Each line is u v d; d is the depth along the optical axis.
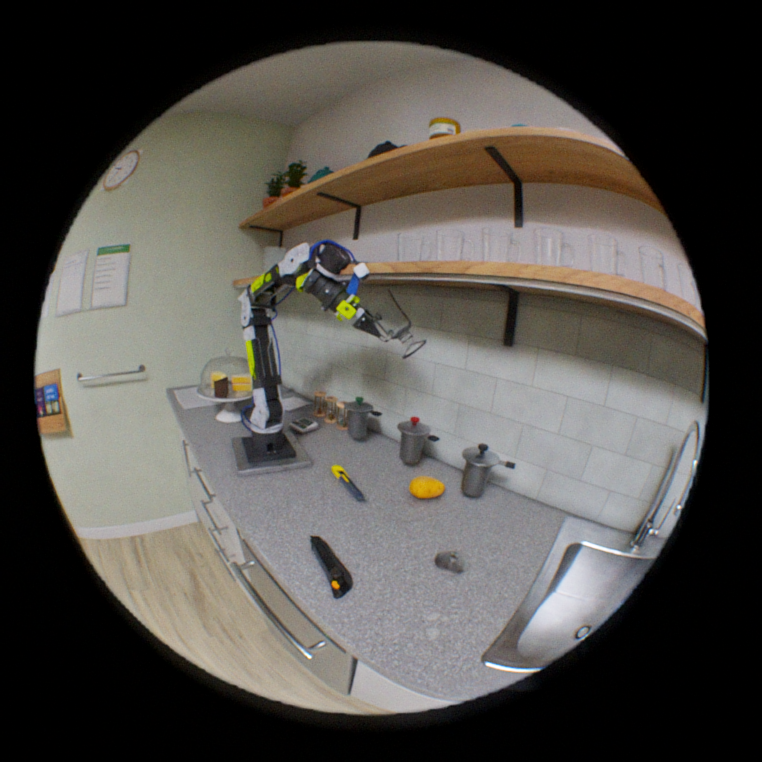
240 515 0.555
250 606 1.014
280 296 1.500
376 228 0.991
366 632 0.322
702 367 0.283
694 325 0.212
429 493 0.676
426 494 0.676
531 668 0.172
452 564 0.467
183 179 1.034
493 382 0.752
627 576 0.340
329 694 0.557
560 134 0.312
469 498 0.701
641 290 0.301
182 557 1.183
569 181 0.491
